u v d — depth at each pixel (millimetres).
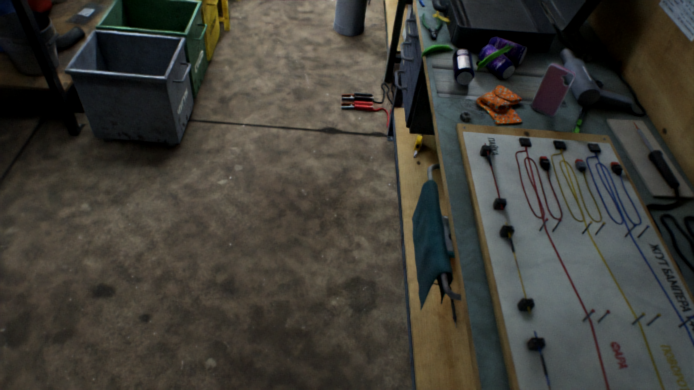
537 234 1086
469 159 1234
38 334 1698
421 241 1267
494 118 1380
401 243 1926
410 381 1703
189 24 2360
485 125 1363
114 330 1731
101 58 2327
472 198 1149
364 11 3149
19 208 2050
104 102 2169
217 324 1781
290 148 2446
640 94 1505
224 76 2802
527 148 1283
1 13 2210
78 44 2461
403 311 1885
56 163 2238
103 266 1900
